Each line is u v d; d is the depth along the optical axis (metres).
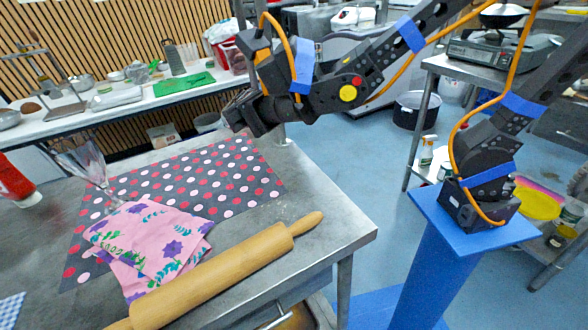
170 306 0.367
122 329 0.357
